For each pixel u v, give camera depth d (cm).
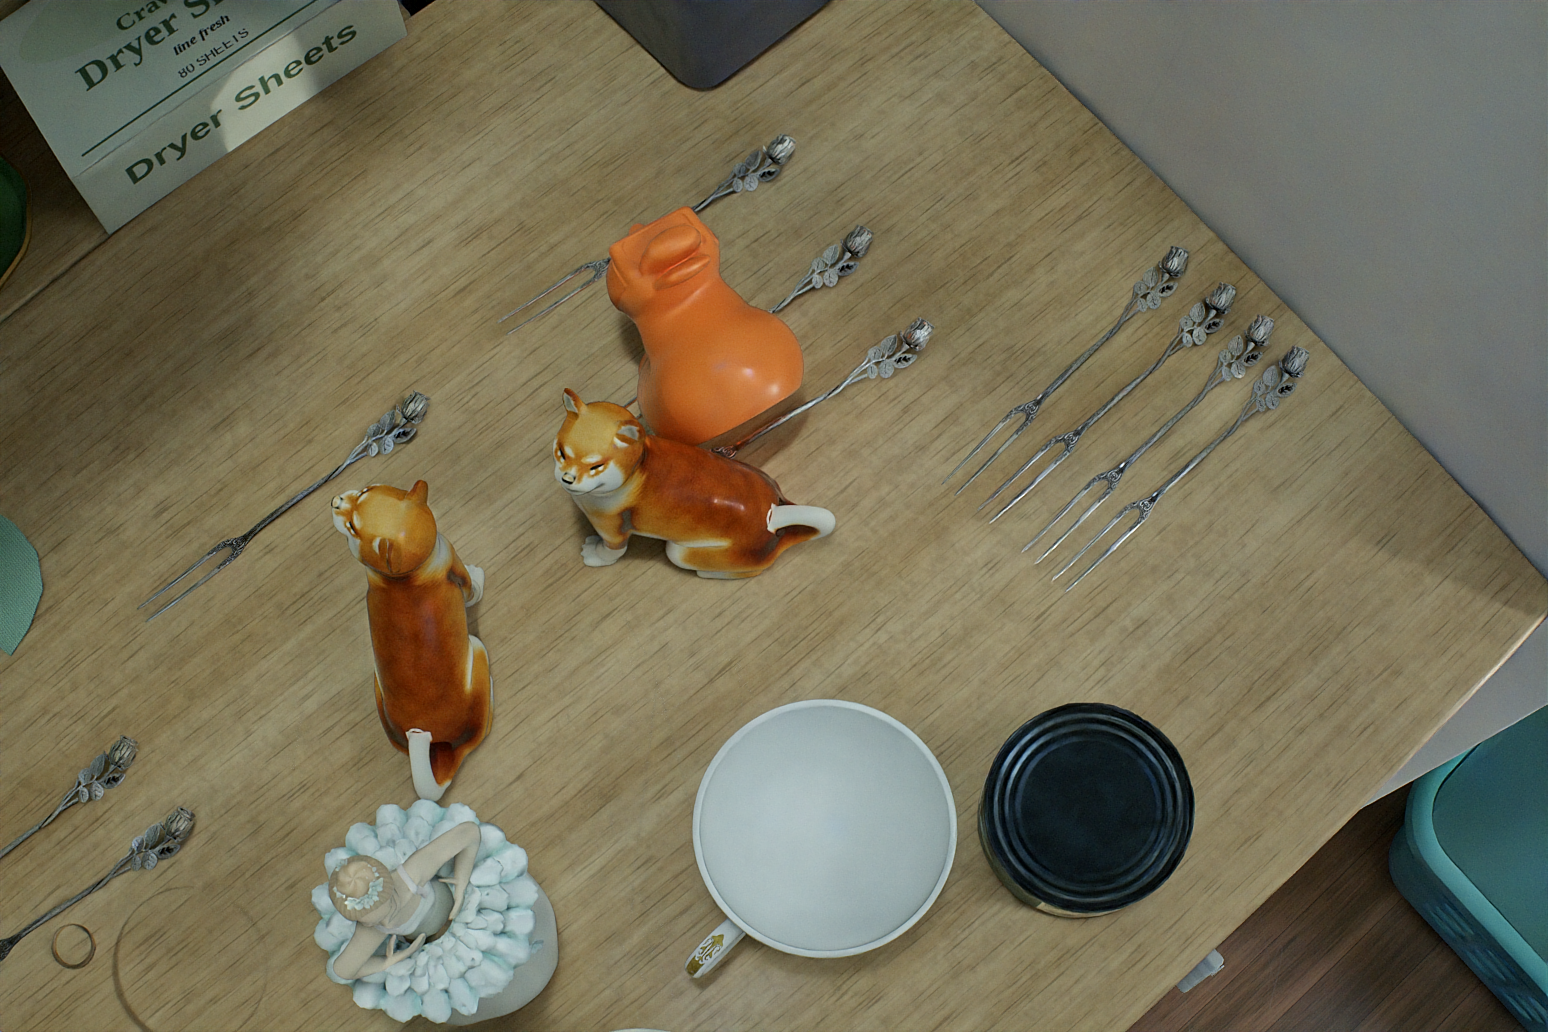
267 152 84.9
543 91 86.0
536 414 80.7
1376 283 75.9
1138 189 84.7
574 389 81.1
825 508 79.5
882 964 73.3
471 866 60.6
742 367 72.1
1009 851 71.9
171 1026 71.8
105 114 79.0
